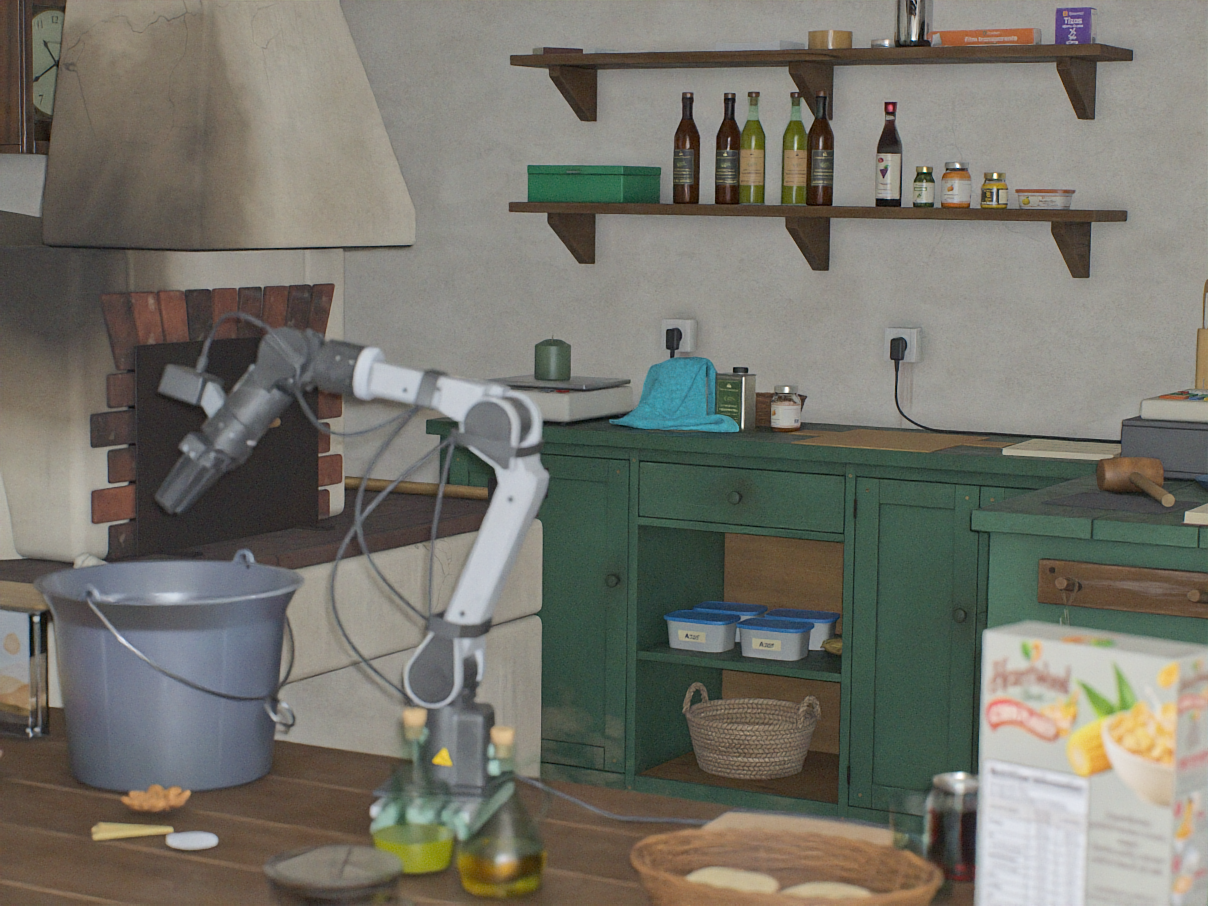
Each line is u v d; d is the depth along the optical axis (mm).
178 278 4012
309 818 2664
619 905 2353
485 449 2585
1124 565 4025
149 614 2712
